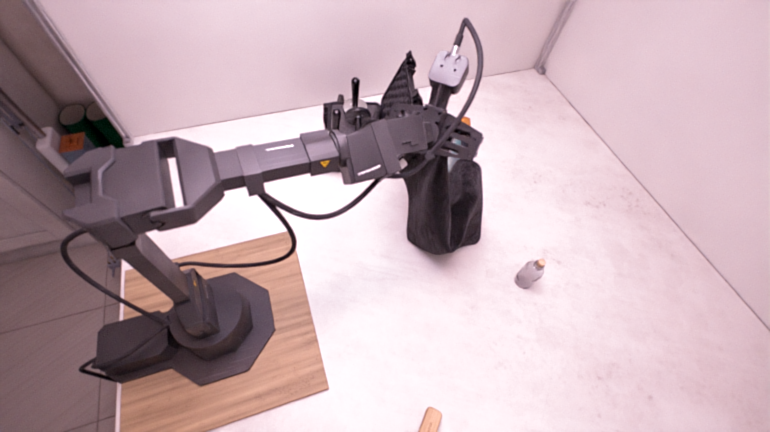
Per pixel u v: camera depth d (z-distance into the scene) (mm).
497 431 656
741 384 726
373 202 910
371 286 790
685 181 884
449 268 824
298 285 770
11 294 1566
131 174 357
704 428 679
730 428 681
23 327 1498
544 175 992
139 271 445
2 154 1252
